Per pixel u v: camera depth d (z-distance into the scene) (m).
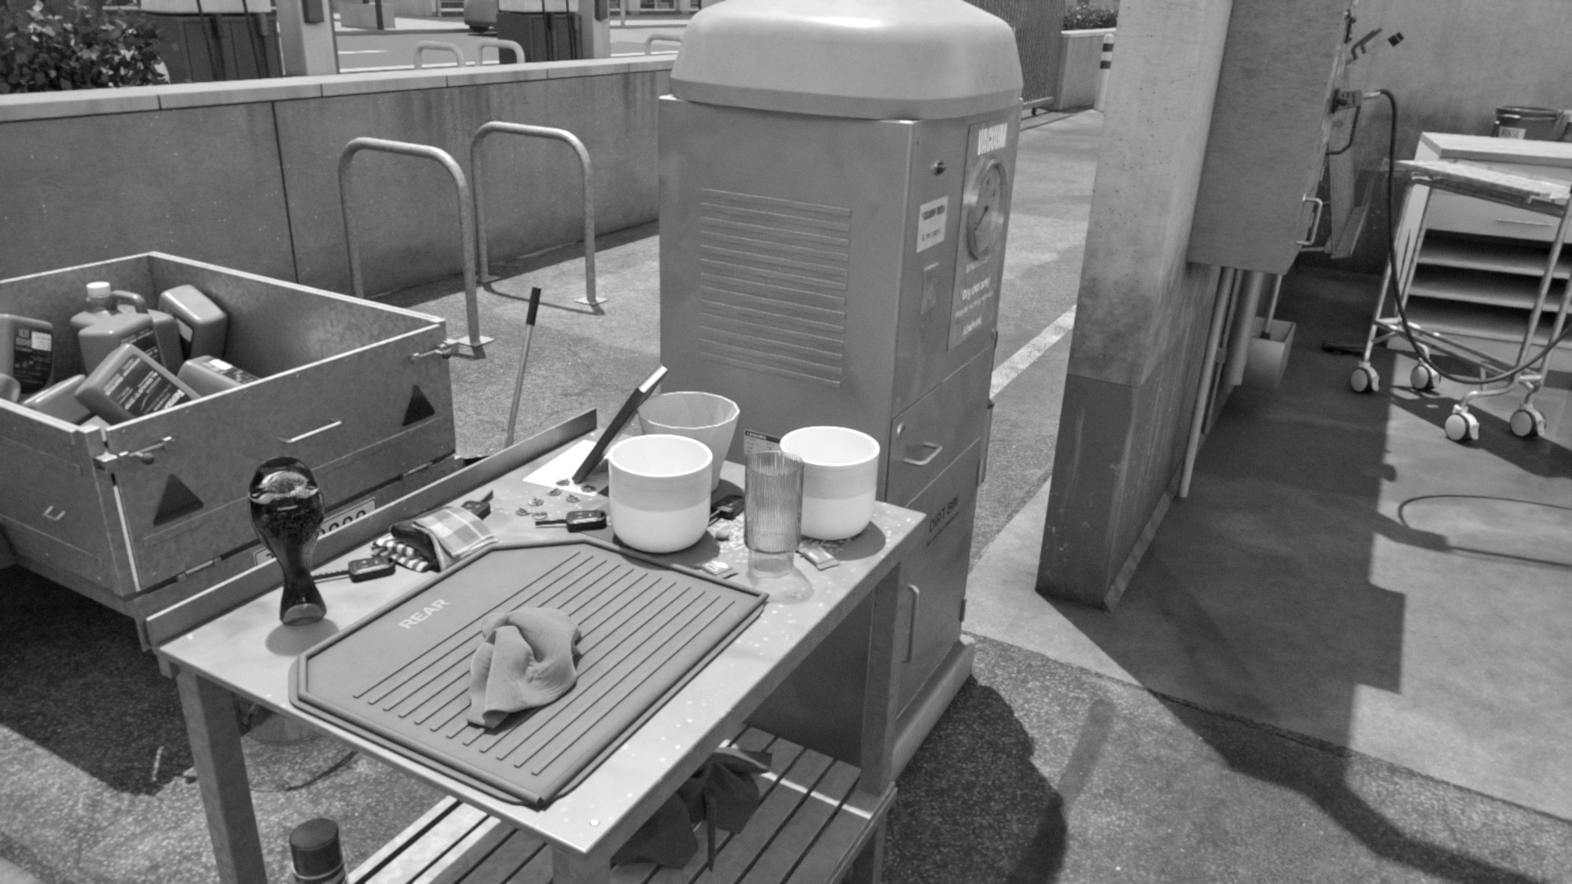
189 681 1.260
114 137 4.072
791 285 1.816
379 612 1.308
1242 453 3.895
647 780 1.071
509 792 1.036
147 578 2.192
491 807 1.029
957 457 2.202
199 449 2.230
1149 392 2.773
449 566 1.417
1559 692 2.600
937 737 2.355
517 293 5.456
